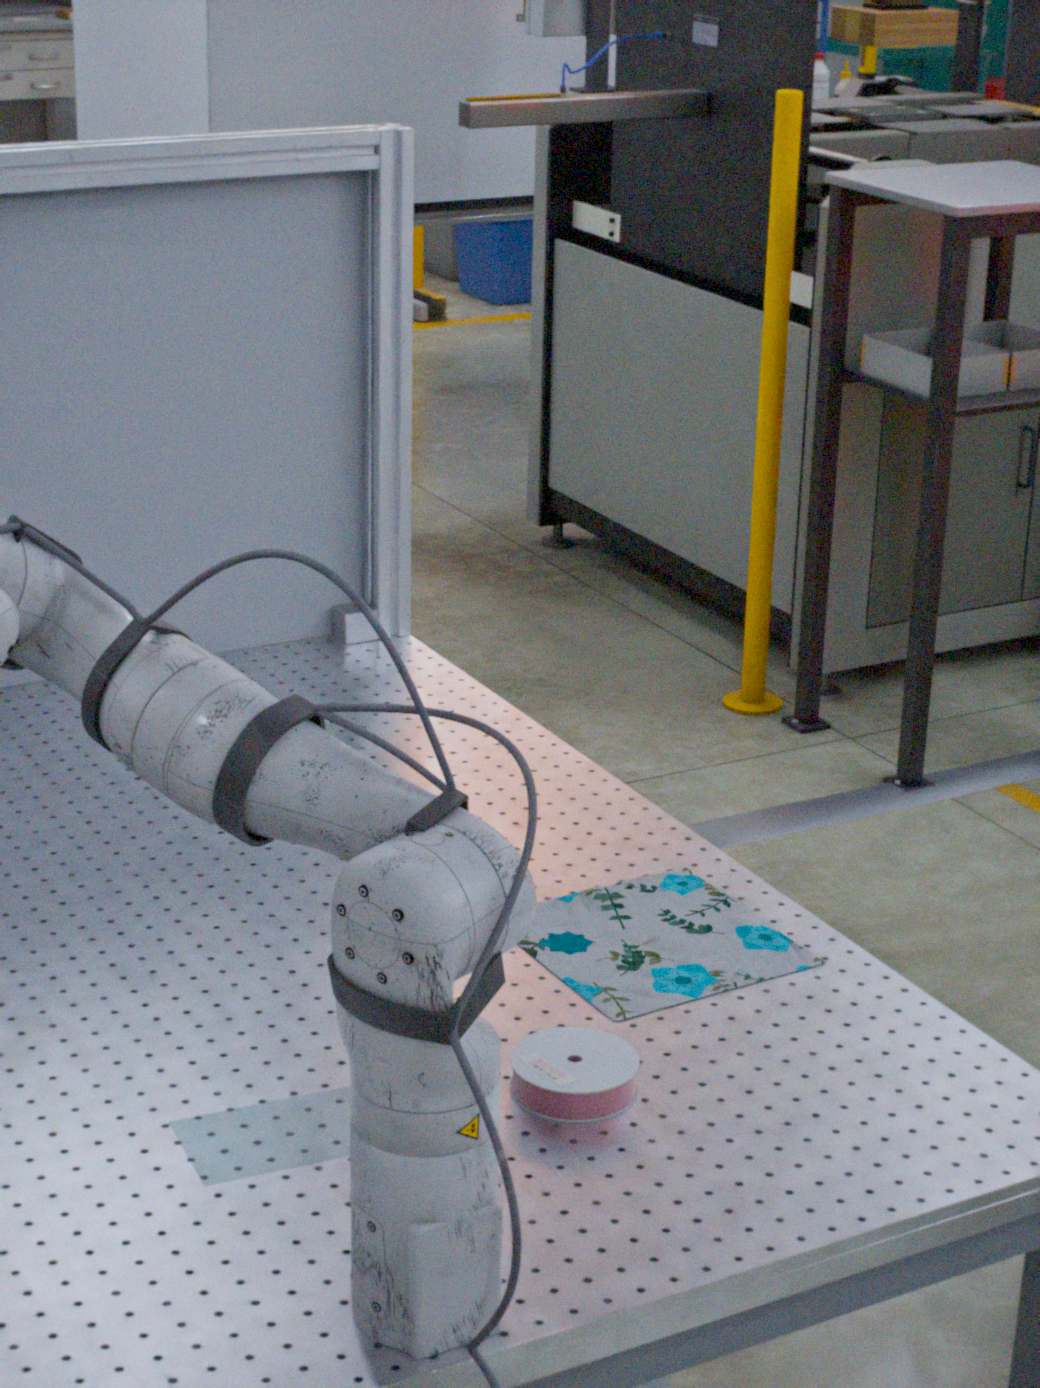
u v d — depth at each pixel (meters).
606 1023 1.864
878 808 4.270
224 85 5.569
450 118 5.880
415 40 5.765
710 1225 1.607
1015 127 4.936
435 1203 1.432
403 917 1.357
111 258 2.403
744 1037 1.848
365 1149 1.436
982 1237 1.683
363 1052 1.413
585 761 2.353
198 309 2.468
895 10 4.955
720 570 4.972
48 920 2.006
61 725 2.409
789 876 4.010
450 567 5.506
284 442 2.567
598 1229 1.600
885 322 4.524
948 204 3.975
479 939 1.380
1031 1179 1.671
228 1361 1.458
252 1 5.533
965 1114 1.751
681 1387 2.734
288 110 5.667
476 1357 1.448
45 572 1.599
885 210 4.437
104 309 2.418
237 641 2.620
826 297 4.332
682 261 5.007
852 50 8.531
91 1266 1.547
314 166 2.434
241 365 2.512
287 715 1.471
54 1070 1.777
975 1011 3.585
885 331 4.531
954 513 4.768
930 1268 1.666
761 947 1.987
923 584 4.211
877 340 4.290
